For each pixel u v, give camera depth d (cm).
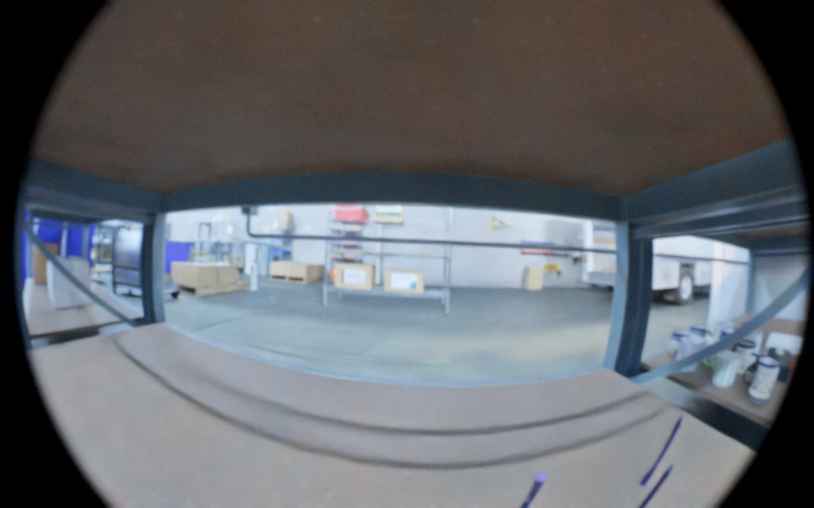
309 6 12.5
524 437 33.8
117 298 66.4
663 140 23.4
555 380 55.4
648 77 13.5
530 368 123.3
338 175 60.7
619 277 58.3
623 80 16.2
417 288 284.3
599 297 388.6
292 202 61.0
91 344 22.6
